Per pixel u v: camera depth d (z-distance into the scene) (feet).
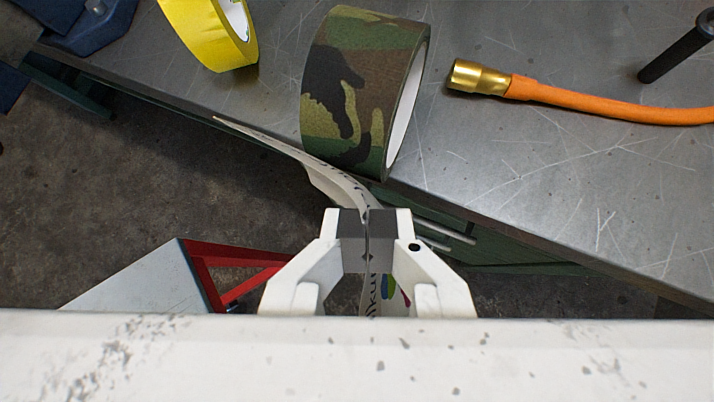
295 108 0.890
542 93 0.769
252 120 0.896
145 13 1.037
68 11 0.934
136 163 4.339
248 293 3.756
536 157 0.783
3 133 4.732
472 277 3.519
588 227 0.732
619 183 0.747
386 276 0.418
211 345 0.164
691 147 0.748
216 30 0.690
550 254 1.338
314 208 3.909
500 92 0.790
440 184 0.794
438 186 0.793
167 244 1.433
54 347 0.164
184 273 1.392
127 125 4.502
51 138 4.604
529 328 0.171
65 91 3.811
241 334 0.170
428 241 1.739
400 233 0.277
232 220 3.988
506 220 0.757
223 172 4.157
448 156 0.808
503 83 0.769
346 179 0.334
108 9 0.962
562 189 0.758
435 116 0.838
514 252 1.597
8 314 0.185
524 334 0.167
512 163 0.786
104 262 4.048
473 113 0.828
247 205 4.012
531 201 0.760
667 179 0.737
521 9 0.885
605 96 0.800
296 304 0.213
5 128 4.749
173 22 0.659
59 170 4.455
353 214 0.302
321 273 0.263
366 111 0.502
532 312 3.370
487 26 0.884
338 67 0.494
